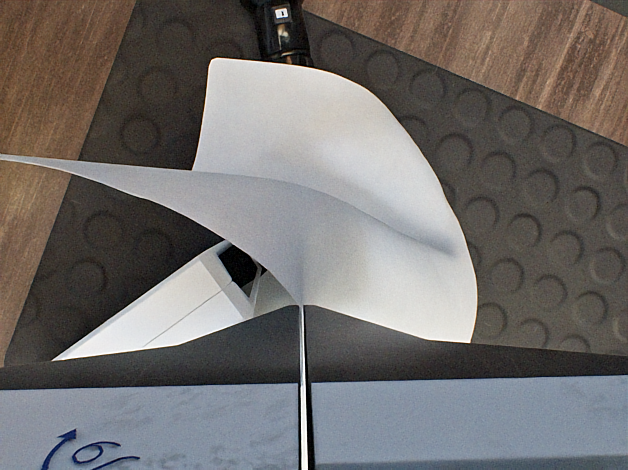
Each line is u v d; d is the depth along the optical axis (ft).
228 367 0.178
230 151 0.809
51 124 0.838
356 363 0.180
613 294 0.916
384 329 0.249
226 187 0.345
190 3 0.832
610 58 0.907
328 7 0.863
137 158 0.838
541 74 0.898
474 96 0.877
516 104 0.884
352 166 0.761
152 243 0.847
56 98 0.836
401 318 0.487
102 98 0.829
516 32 0.891
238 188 0.349
